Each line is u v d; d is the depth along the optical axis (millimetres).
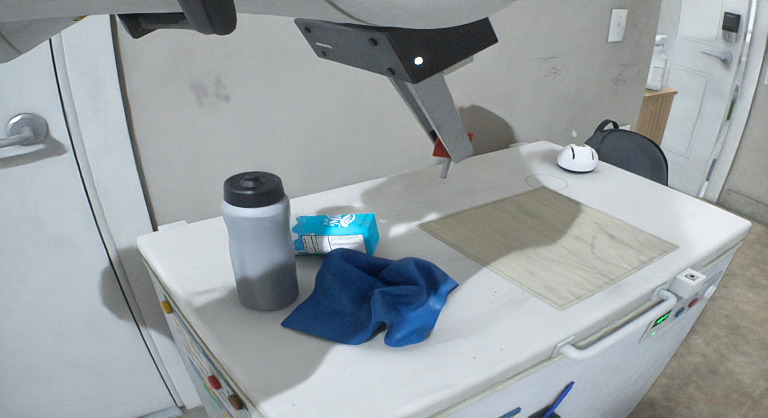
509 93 1281
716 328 1748
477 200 980
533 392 714
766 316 1786
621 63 1467
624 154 1288
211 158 961
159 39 795
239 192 583
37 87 728
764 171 2401
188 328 748
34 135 754
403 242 845
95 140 814
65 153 808
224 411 840
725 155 2547
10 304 875
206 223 888
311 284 740
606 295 718
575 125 1495
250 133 977
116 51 768
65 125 785
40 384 993
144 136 870
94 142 814
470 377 579
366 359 606
